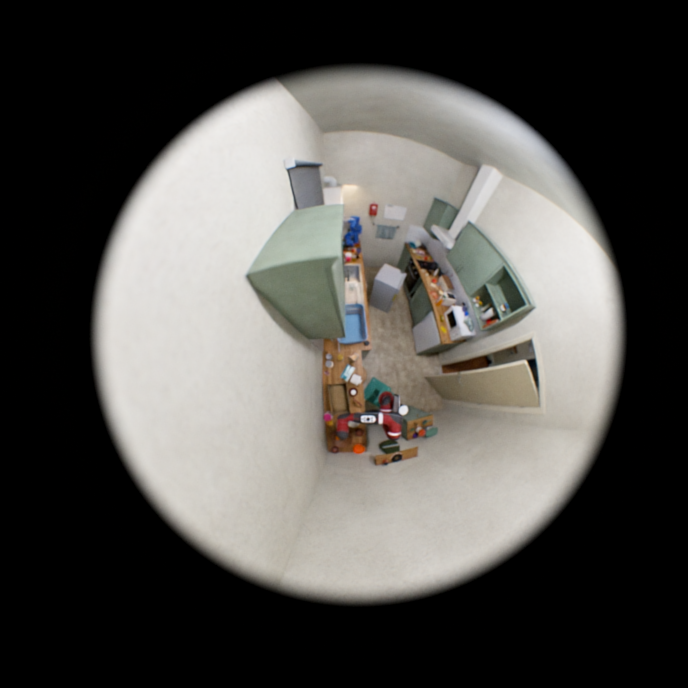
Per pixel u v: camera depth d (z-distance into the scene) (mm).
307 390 876
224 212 112
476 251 907
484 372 901
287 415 517
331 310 589
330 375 1402
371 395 2155
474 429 891
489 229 709
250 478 133
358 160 717
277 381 497
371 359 2386
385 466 786
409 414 1566
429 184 955
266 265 291
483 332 1249
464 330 1369
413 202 1387
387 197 1368
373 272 3105
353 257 1985
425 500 283
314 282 394
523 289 447
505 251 624
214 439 105
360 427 1214
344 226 1979
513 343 739
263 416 336
